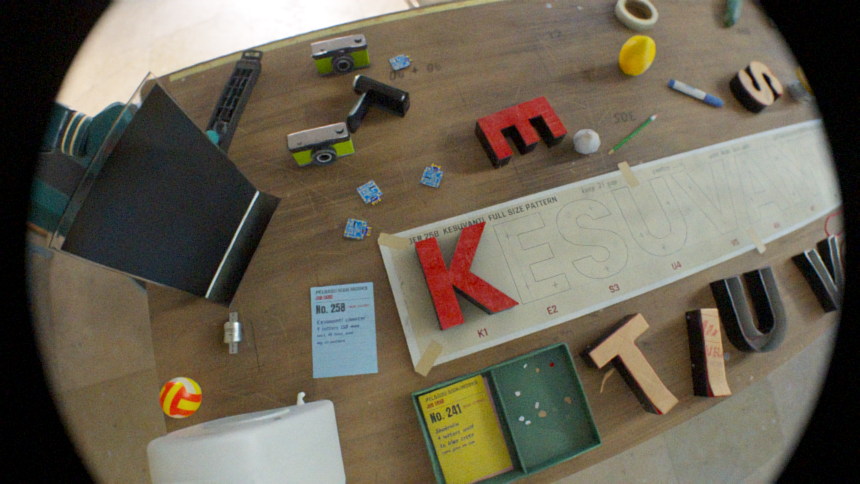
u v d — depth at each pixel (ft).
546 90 2.404
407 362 1.890
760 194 2.239
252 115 2.276
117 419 4.027
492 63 2.452
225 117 2.184
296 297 1.963
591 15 2.640
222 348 1.871
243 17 5.871
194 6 5.961
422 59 2.440
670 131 2.360
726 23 2.676
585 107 2.379
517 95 2.382
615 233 2.113
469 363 1.899
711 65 2.569
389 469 1.742
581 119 2.350
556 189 2.180
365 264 2.027
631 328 1.844
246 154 2.195
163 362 1.834
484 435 1.782
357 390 1.842
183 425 1.750
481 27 2.546
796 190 2.269
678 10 2.734
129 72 5.513
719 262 2.089
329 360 1.876
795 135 2.416
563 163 2.250
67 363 4.164
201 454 0.997
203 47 5.666
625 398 1.871
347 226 2.076
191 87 2.332
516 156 2.252
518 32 2.547
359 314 1.945
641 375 1.779
